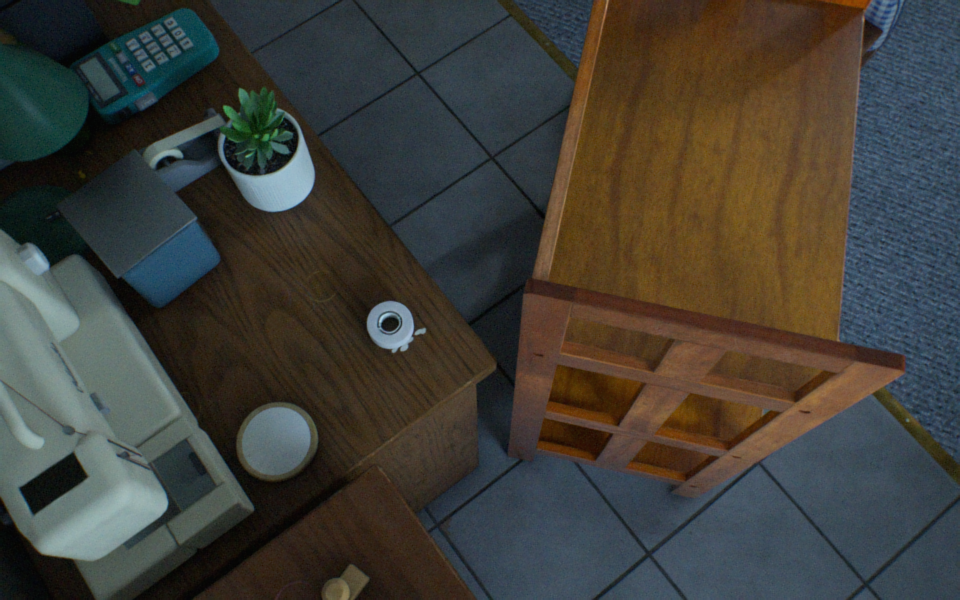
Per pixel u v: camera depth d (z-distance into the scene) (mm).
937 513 1752
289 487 1044
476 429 1431
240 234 1168
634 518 1749
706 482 1584
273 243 1163
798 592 1697
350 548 864
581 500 1762
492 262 1957
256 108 1091
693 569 1713
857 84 1221
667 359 992
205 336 1115
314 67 2152
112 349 1020
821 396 990
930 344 1884
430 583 852
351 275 1146
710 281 1112
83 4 1195
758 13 1268
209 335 1115
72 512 756
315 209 1182
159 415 991
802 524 1744
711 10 1271
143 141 1222
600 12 1035
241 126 1074
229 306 1130
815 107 1207
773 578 1706
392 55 2165
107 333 1027
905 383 1851
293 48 2173
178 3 1311
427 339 1113
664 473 1631
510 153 2061
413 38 2184
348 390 1088
